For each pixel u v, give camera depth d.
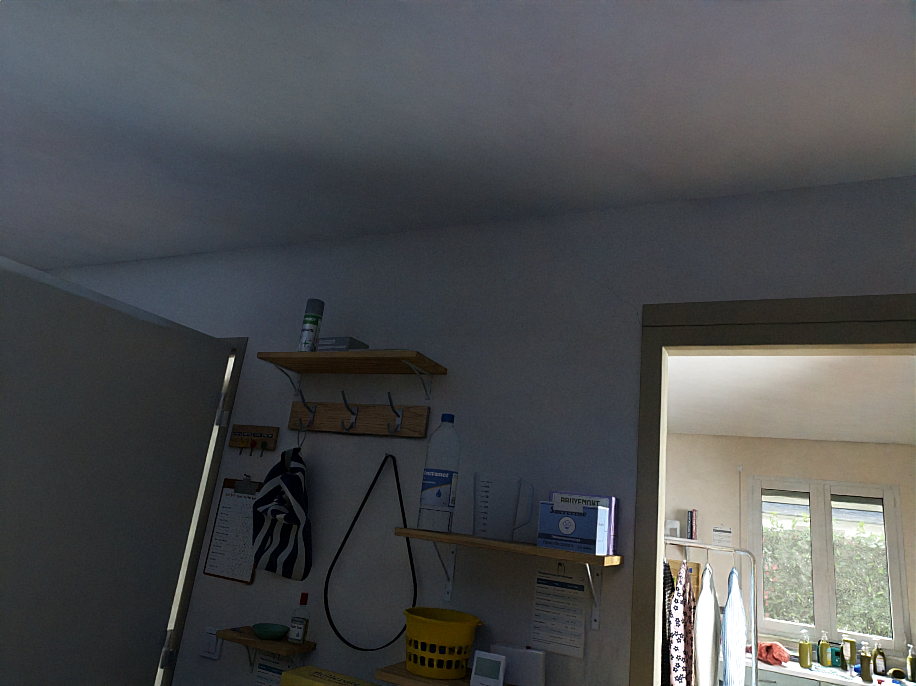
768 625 4.447
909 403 3.334
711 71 1.166
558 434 1.572
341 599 1.692
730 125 1.309
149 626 1.828
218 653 1.800
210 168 1.750
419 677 1.349
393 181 1.700
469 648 1.439
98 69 1.377
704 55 1.130
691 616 3.098
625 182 1.568
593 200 1.672
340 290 2.034
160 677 3.433
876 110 1.214
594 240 1.693
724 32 1.074
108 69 1.373
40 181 1.960
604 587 1.416
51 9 1.213
